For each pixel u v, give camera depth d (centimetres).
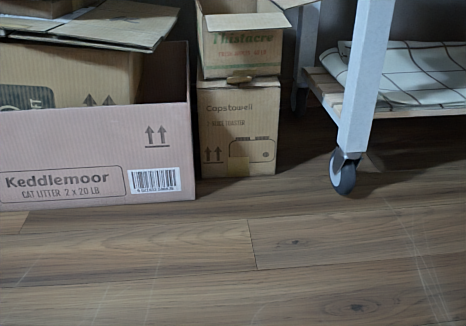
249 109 79.3
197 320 56.8
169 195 79.7
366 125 70.5
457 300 58.6
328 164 92.2
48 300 59.9
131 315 57.6
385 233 71.9
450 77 87.0
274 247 69.2
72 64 68.6
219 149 83.9
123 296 60.6
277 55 78.0
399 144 99.9
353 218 75.6
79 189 76.9
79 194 77.5
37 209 78.6
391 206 78.6
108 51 68.0
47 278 63.7
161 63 107.4
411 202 79.5
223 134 82.0
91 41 65.3
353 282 62.3
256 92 77.5
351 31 112.2
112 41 63.7
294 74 106.4
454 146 98.7
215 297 60.2
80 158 73.3
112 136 71.6
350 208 78.2
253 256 67.4
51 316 57.4
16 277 63.8
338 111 75.5
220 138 82.5
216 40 74.9
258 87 77.5
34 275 64.2
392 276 63.2
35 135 70.1
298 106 108.4
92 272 64.8
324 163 92.6
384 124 109.6
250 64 78.2
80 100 72.2
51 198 77.4
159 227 74.1
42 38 64.0
